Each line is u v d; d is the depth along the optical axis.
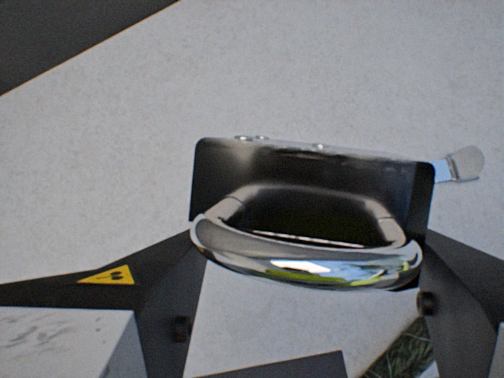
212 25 0.498
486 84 0.480
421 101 0.476
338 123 0.472
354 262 0.065
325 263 0.064
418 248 0.077
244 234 0.070
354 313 0.432
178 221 0.453
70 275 0.096
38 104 0.481
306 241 0.104
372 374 0.400
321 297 0.436
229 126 0.473
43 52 0.792
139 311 0.081
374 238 0.097
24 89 0.485
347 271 0.064
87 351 0.070
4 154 0.470
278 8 0.502
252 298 0.436
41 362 0.068
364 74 0.484
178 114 0.477
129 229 0.452
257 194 0.104
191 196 0.107
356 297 0.435
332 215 0.102
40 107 0.481
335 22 0.497
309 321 0.431
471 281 0.088
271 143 0.109
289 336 0.428
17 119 0.478
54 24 0.749
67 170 0.466
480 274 0.092
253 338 0.428
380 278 0.066
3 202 0.459
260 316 0.433
